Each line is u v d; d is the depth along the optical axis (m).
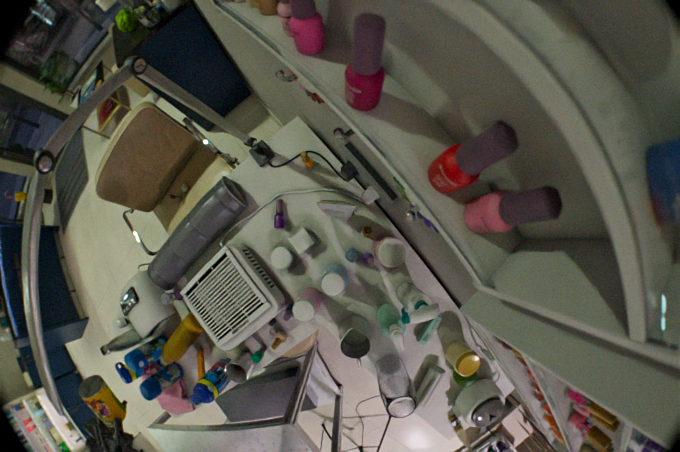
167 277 0.543
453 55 0.098
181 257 0.542
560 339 0.127
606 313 0.051
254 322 0.524
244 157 1.380
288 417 0.626
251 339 0.591
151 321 0.509
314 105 0.455
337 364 1.332
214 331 0.515
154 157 0.714
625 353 0.062
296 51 0.163
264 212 0.605
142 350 0.459
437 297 0.596
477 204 0.138
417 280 0.598
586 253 0.085
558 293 0.086
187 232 0.530
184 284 0.597
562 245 0.109
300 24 0.128
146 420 1.286
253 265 0.550
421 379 0.586
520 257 0.142
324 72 0.162
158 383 0.452
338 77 0.162
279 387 1.080
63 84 0.782
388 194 0.440
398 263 0.511
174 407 0.558
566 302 0.077
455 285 0.517
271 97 0.872
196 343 0.589
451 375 0.586
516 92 0.083
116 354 1.317
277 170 0.609
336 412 1.037
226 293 0.519
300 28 0.130
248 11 0.166
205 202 0.531
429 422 0.579
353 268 0.599
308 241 0.569
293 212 0.604
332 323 0.594
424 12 0.086
